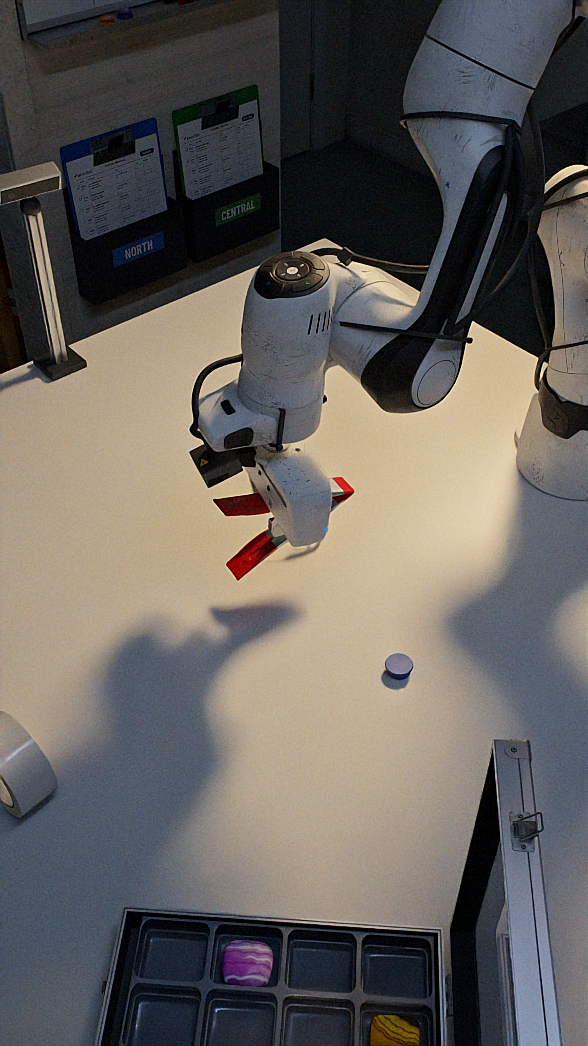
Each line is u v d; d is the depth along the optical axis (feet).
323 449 4.638
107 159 6.731
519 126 2.988
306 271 3.093
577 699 3.632
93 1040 2.799
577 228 3.762
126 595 3.989
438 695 3.644
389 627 3.873
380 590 4.011
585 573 4.079
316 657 3.767
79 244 6.847
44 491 4.428
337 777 3.400
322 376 3.351
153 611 3.929
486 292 10.719
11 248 6.928
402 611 3.931
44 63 6.137
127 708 3.600
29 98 6.134
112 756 3.457
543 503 4.378
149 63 6.616
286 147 12.912
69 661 3.752
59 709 3.596
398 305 3.201
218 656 3.770
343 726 3.547
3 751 3.116
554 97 10.817
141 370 5.081
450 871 3.159
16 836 3.242
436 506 4.363
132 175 6.931
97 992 2.892
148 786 3.373
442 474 4.514
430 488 4.447
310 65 12.471
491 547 4.185
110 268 7.010
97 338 5.286
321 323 3.131
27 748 3.143
